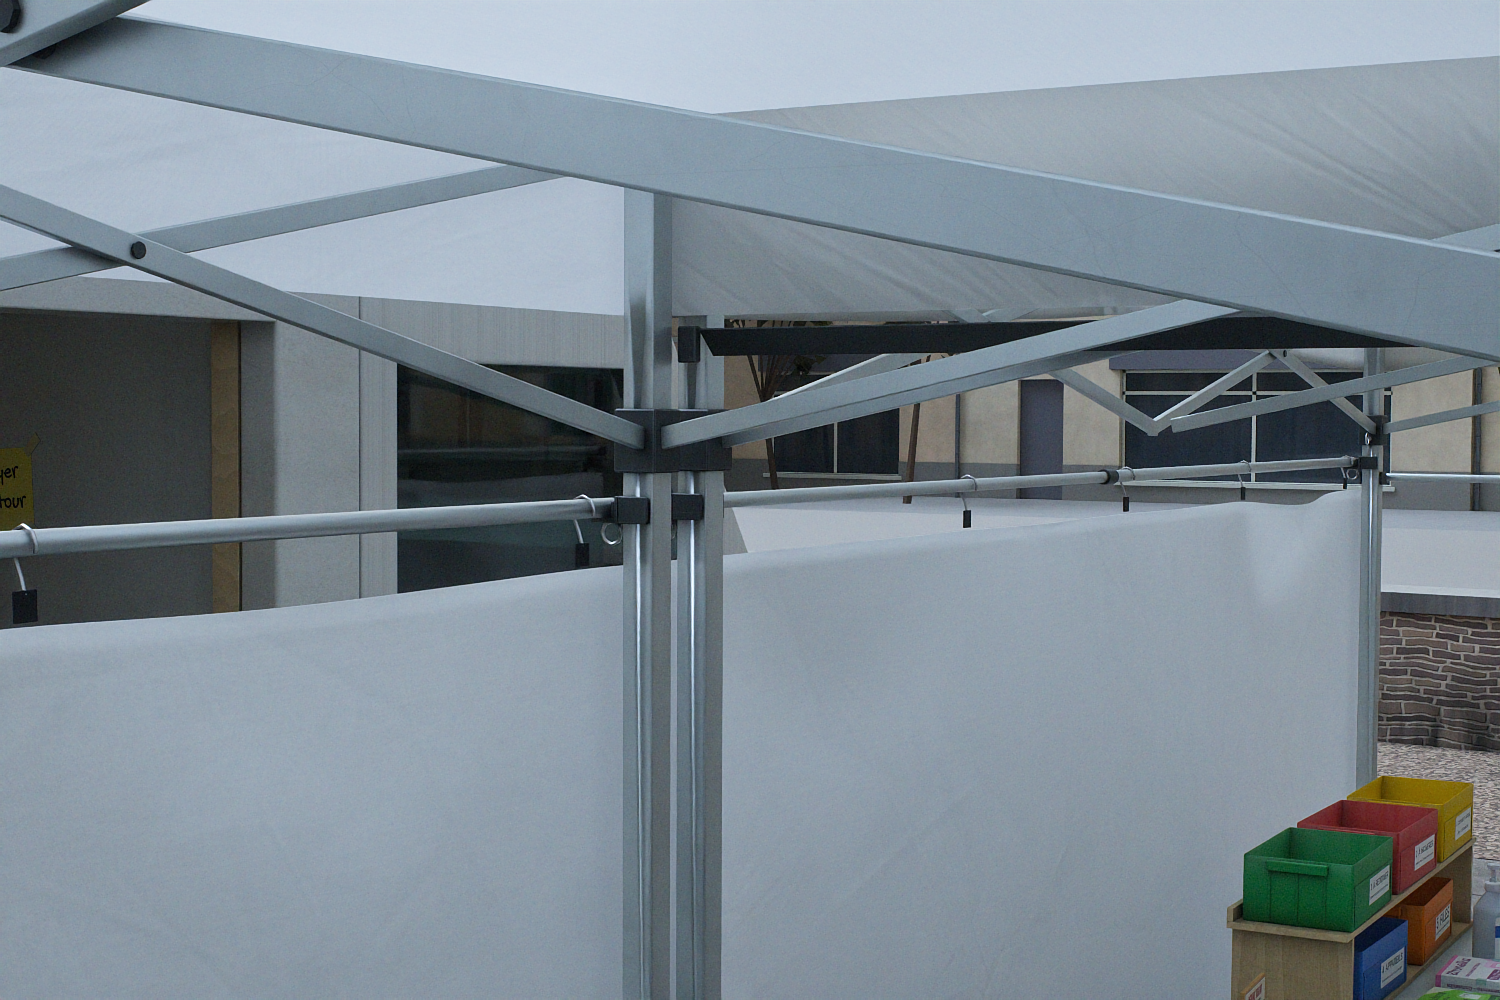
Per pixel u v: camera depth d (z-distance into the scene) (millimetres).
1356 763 5010
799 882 2763
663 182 586
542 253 2238
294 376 3423
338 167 1964
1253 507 4344
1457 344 479
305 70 651
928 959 3101
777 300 2305
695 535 2435
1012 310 3195
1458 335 479
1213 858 4201
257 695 1895
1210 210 507
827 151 560
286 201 1907
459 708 2157
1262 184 2028
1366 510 4976
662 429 2329
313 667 1949
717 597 2453
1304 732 4792
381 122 636
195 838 1861
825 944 2826
